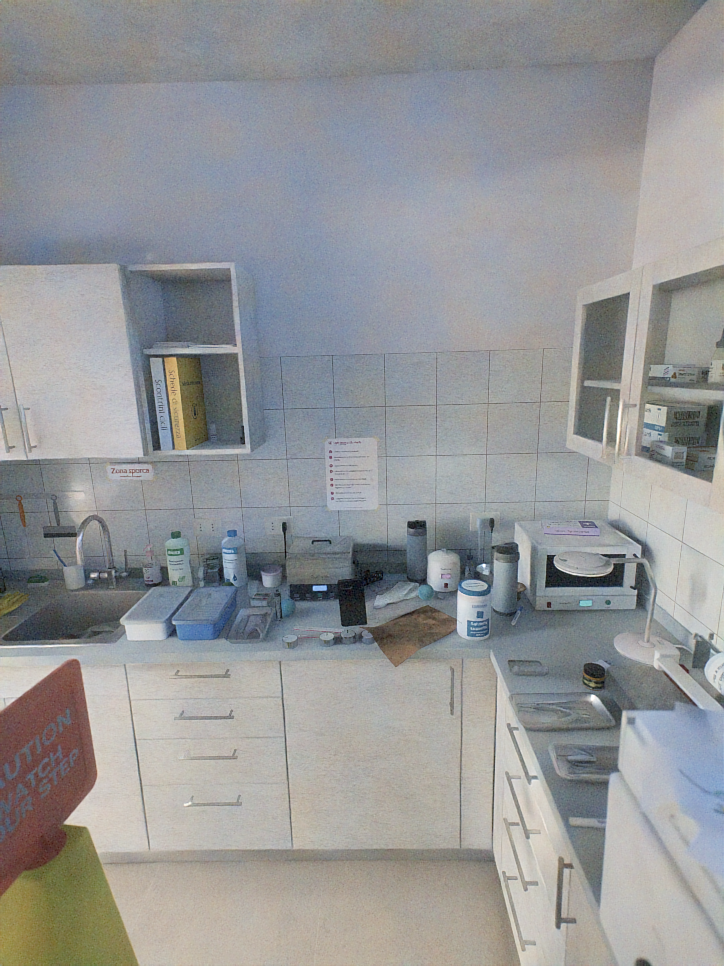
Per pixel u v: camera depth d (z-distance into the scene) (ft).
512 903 4.565
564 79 5.719
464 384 6.476
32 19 4.799
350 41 5.155
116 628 6.255
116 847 5.965
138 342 5.622
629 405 4.131
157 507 6.949
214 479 6.840
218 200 6.071
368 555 7.042
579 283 6.192
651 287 3.896
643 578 5.970
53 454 5.819
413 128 5.855
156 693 5.492
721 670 3.918
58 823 2.764
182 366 5.835
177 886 5.976
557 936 3.732
